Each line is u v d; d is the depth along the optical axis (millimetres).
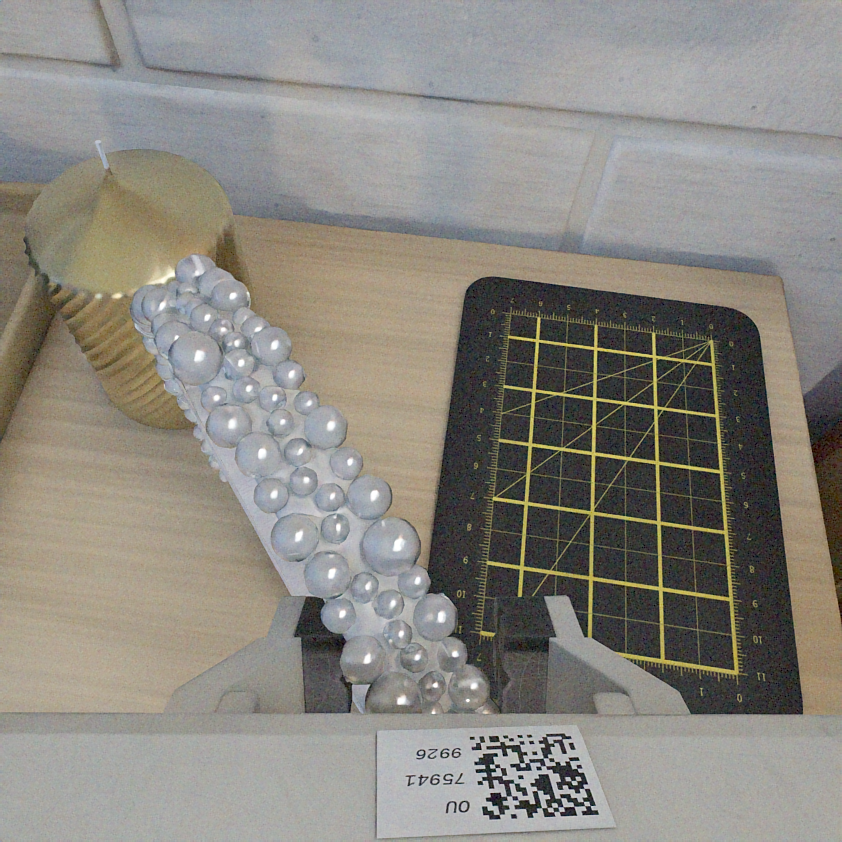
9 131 338
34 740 92
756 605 260
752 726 93
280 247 340
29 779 86
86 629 252
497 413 296
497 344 313
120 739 92
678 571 266
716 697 245
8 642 250
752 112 283
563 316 322
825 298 366
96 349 250
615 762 87
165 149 336
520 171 321
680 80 275
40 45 296
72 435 289
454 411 296
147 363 251
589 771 85
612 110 289
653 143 303
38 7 282
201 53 290
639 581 263
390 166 328
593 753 89
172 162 245
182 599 258
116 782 85
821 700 247
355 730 93
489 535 271
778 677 248
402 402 301
